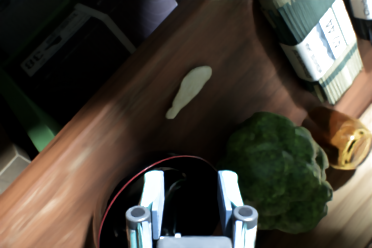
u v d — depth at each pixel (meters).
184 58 0.437
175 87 0.445
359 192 0.611
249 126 0.490
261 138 0.458
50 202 0.410
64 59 0.594
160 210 0.257
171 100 0.449
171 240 0.169
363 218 0.586
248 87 0.510
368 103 0.690
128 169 0.378
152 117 0.443
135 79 0.413
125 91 0.411
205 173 0.448
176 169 0.459
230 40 0.464
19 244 0.408
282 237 0.635
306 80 0.544
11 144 0.492
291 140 0.447
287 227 0.452
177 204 0.480
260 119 0.480
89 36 0.603
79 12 0.676
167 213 0.479
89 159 0.417
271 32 0.496
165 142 0.467
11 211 0.391
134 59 0.430
